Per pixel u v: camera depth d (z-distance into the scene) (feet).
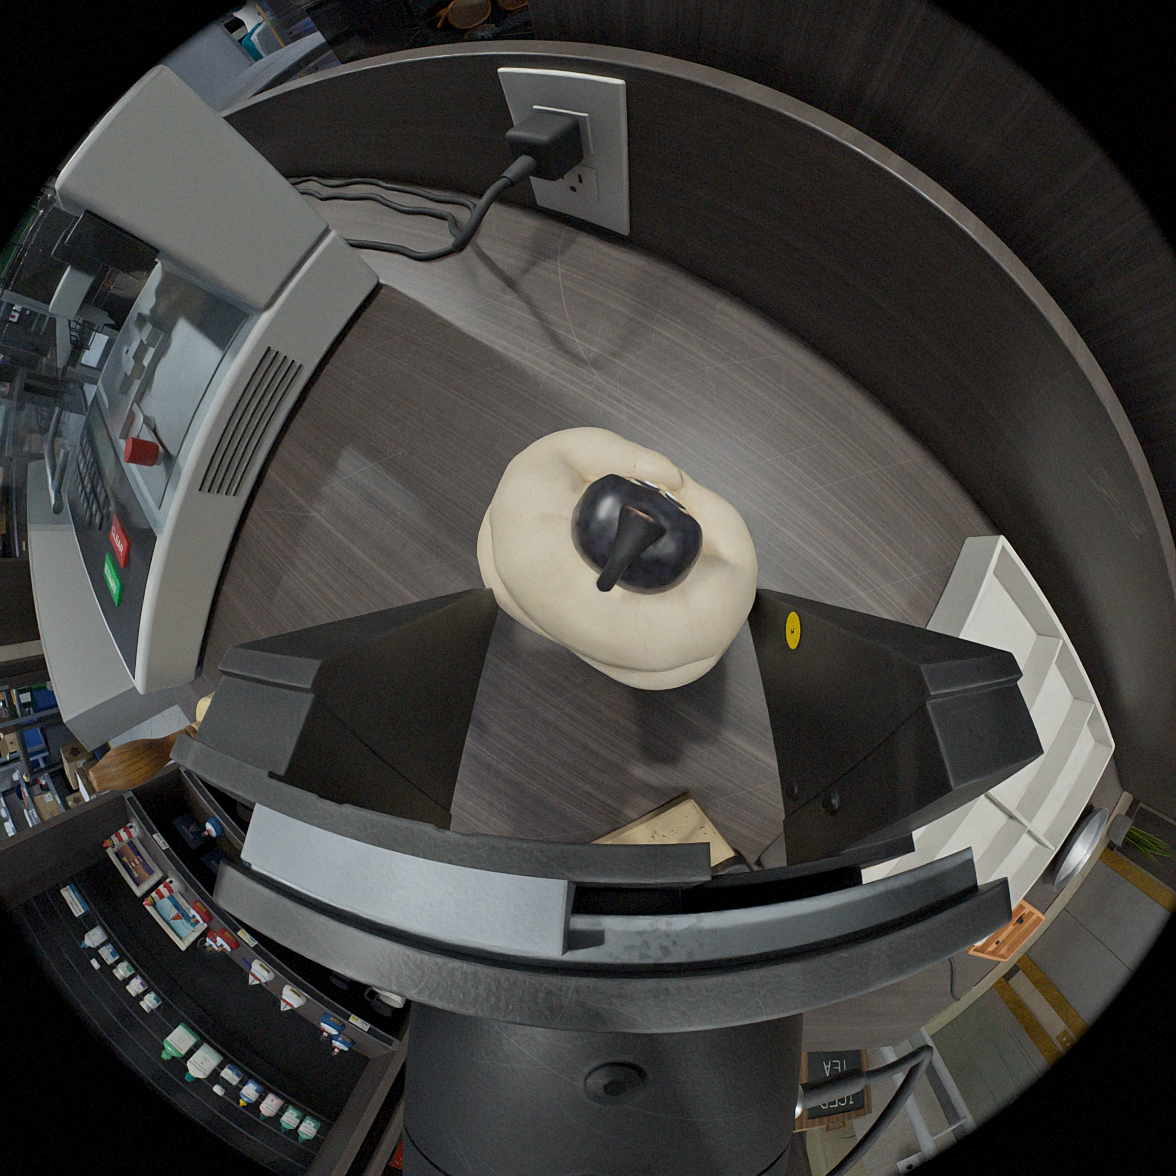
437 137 0.493
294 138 0.500
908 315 0.410
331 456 0.746
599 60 0.236
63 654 1.685
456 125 0.445
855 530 0.664
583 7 0.176
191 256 0.281
